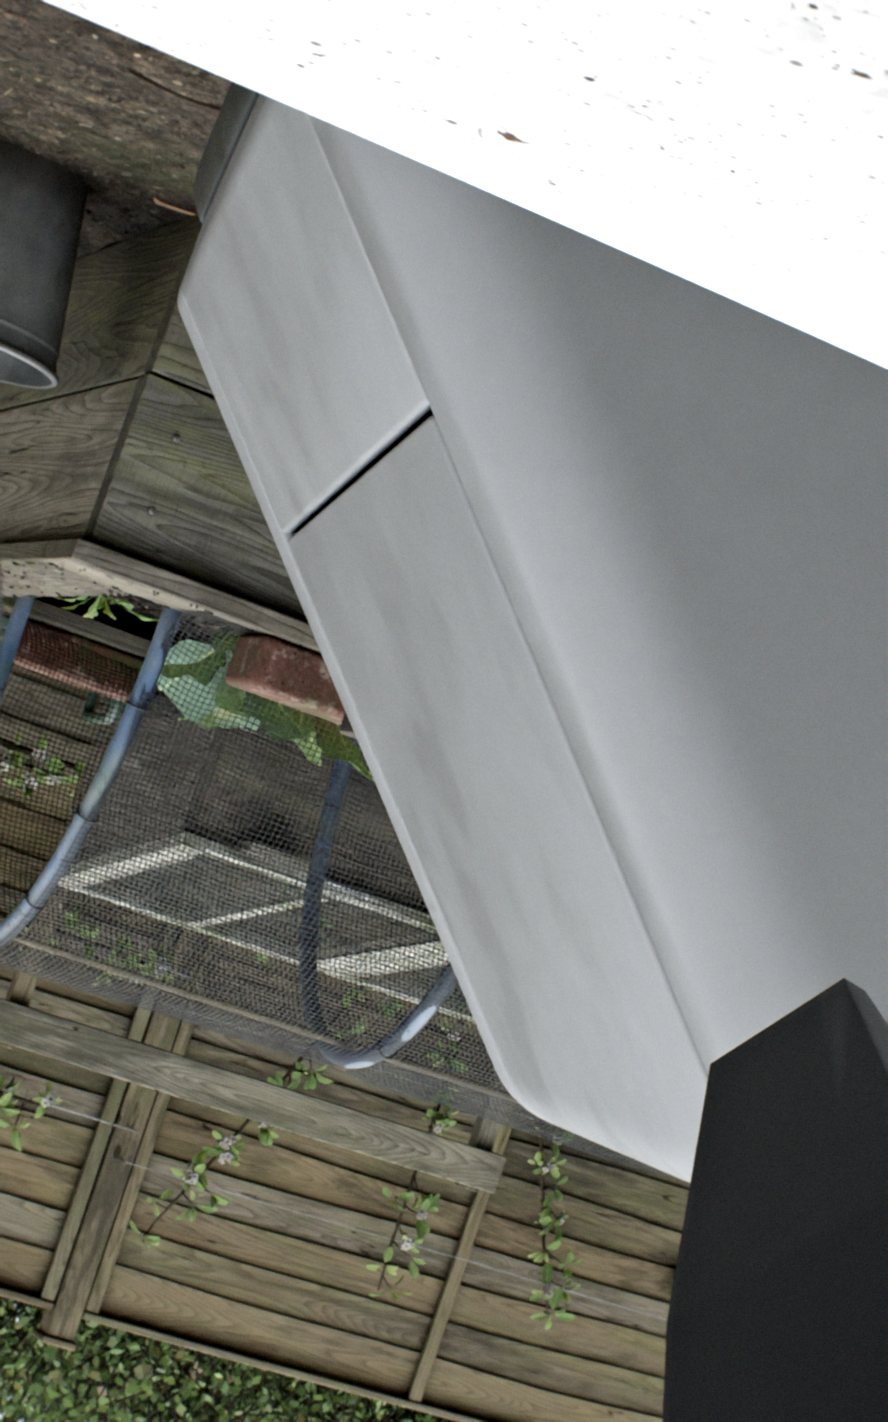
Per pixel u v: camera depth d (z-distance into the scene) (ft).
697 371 1.966
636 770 1.986
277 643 12.046
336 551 2.674
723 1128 0.525
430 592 2.338
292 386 2.553
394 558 2.424
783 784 1.963
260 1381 28.687
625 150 1.036
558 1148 26.124
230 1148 24.934
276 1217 25.576
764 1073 0.524
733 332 1.971
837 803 1.968
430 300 1.987
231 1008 13.294
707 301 1.970
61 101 11.086
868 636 1.976
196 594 11.885
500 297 1.958
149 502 11.881
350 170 2.015
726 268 1.142
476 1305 26.272
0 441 13.856
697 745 1.962
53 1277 24.795
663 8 0.886
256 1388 28.596
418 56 1.006
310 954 14.744
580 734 2.037
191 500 11.944
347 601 2.726
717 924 1.979
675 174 1.045
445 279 1.972
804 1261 0.489
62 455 12.725
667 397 1.962
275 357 2.576
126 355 12.343
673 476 1.961
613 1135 2.550
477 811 2.525
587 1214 26.633
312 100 1.098
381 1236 25.664
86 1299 24.880
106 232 13.052
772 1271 0.494
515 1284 26.409
